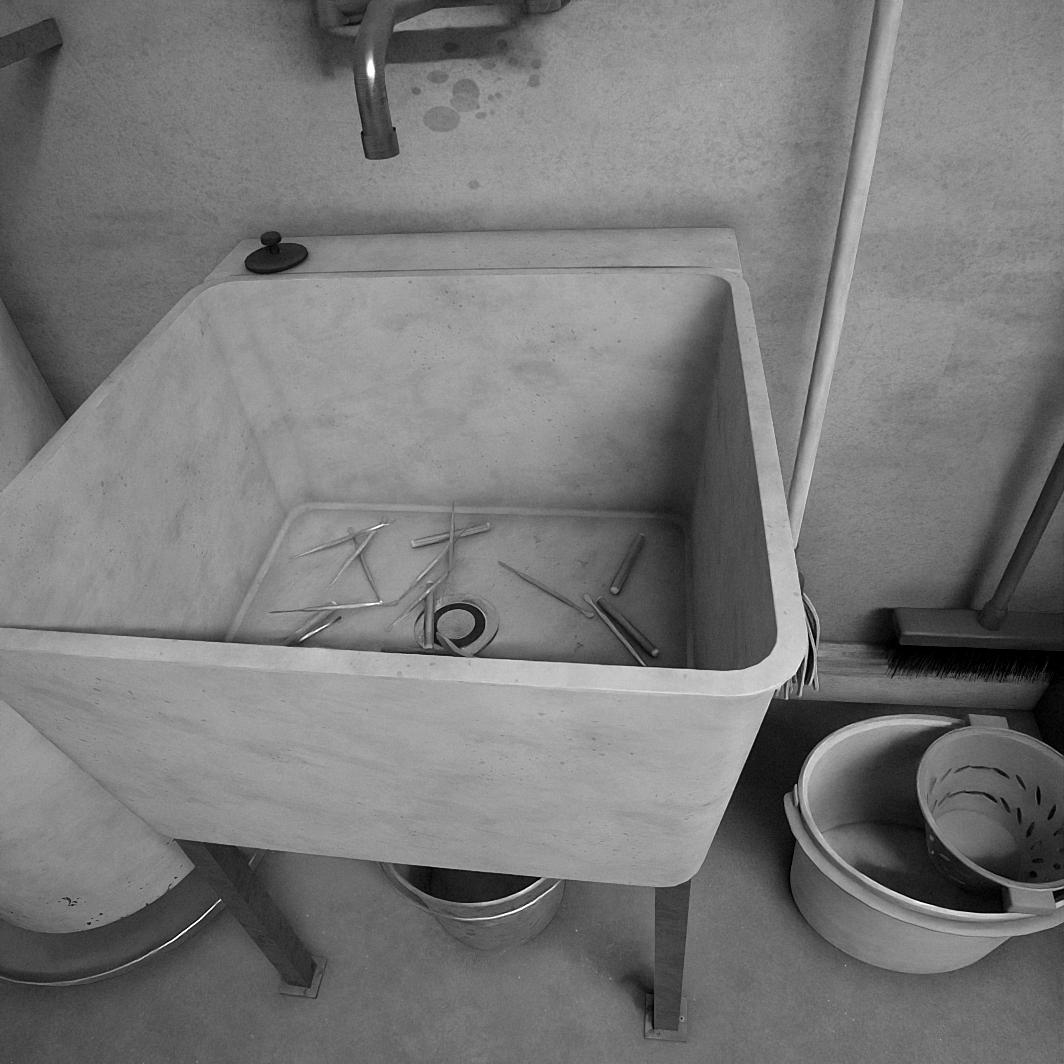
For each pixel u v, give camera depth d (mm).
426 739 516
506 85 804
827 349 880
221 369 886
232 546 905
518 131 834
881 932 989
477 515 1015
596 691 434
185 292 1018
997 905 1115
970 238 849
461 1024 1062
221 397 886
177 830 711
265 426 968
